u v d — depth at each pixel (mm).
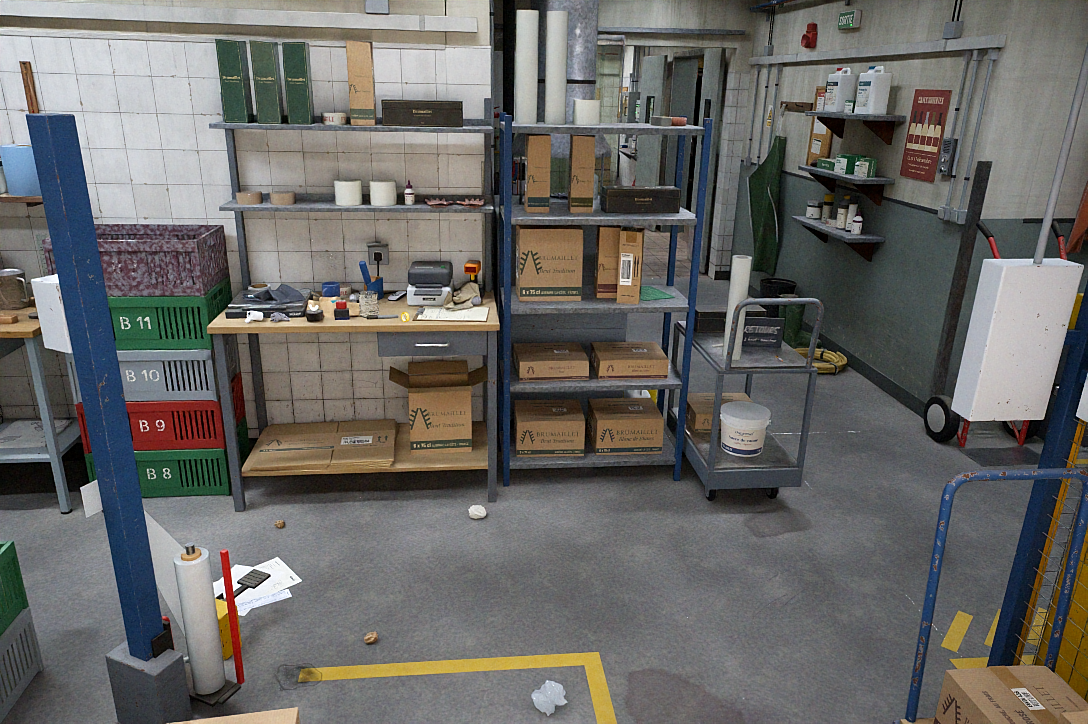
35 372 3259
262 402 3906
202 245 3350
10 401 3832
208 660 2310
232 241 3680
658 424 3840
